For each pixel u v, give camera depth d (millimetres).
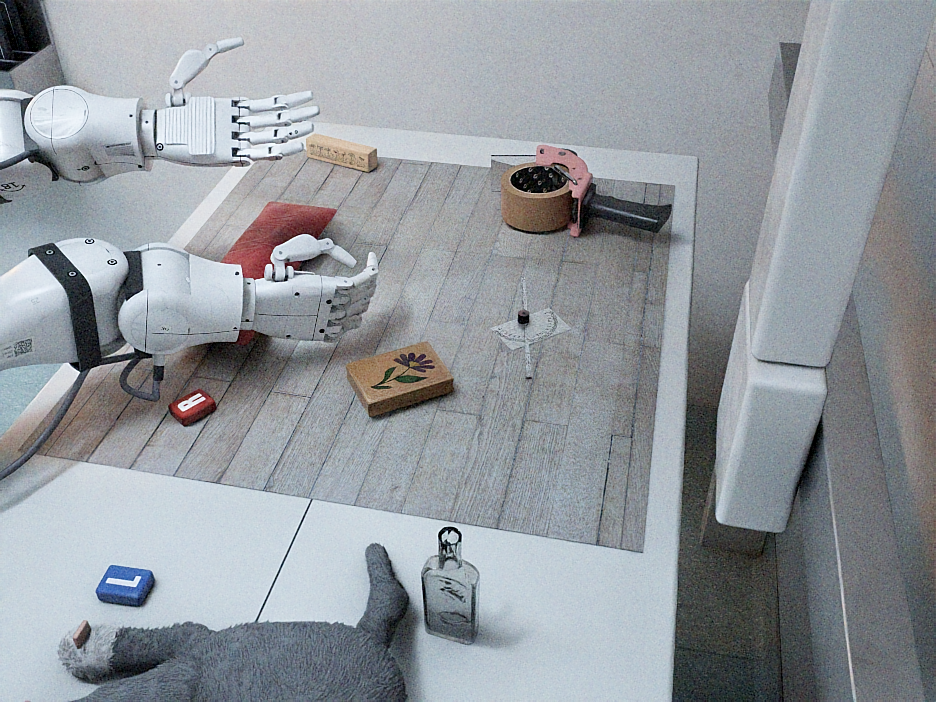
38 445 889
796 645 1442
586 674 745
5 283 865
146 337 919
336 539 853
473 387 1013
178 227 2022
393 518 872
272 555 840
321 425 968
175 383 1021
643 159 1417
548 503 883
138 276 915
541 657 757
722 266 1797
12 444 952
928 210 1059
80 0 1743
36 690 738
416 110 1734
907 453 1020
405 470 918
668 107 1628
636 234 1250
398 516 874
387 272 1185
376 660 662
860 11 534
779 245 637
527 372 1028
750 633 1703
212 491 900
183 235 1259
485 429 962
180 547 847
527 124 1704
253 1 1672
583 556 836
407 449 940
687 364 1045
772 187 694
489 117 1711
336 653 656
